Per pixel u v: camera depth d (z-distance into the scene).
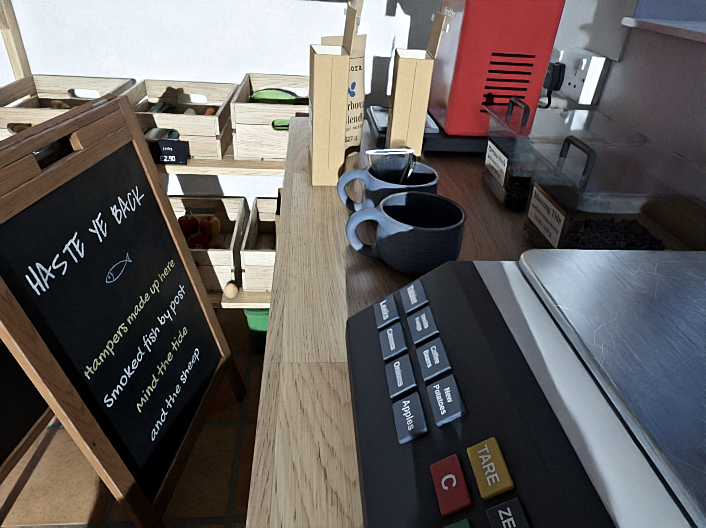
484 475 0.255
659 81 0.767
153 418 1.071
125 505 0.955
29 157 0.796
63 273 0.853
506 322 0.340
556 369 0.303
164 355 1.136
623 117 0.853
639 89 0.813
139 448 1.013
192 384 1.248
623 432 0.264
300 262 0.585
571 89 0.947
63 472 1.296
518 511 0.233
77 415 0.845
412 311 0.389
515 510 0.234
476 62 0.846
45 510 1.207
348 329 0.423
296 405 0.399
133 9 1.445
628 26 0.807
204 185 1.766
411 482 0.281
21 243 0.772
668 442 0.239
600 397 0.285
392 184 0.633
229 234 1.820
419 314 0.377
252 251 1.457
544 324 0.341
